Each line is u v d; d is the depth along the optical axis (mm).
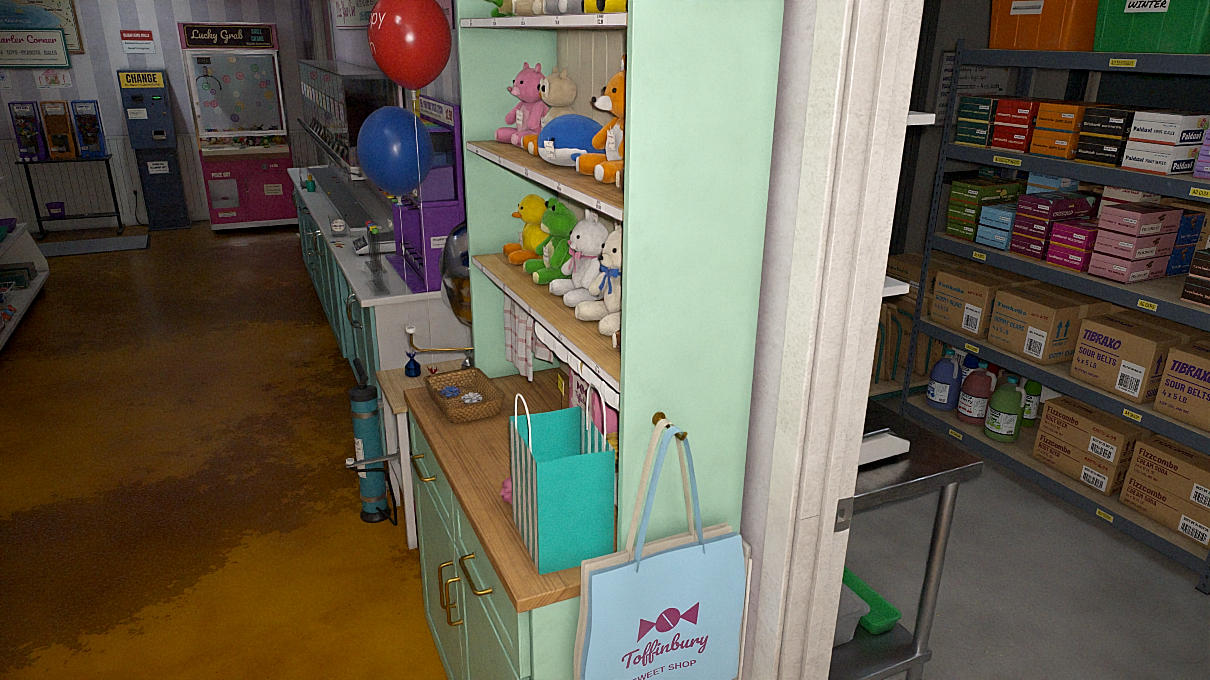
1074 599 2828
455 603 2046
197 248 7198
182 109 7860
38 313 5513
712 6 1232
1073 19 3092
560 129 1682
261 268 6621
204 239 7509
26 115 7224
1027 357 3435
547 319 1739
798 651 1591
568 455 1688
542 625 1500
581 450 1686
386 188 2777
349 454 3731
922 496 3451
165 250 7120
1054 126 3169
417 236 3736
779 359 1456
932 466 1966
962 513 3332
